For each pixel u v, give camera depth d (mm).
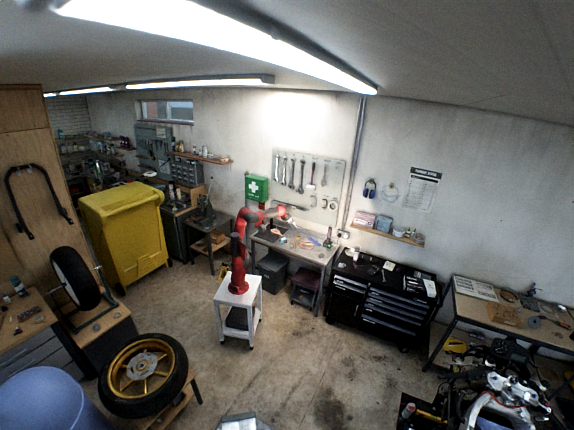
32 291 1669
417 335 2235
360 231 2651
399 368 2267
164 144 3705
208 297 3019
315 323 2786
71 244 1981
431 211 2258
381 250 2658
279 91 2544
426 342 2561
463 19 281
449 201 2145
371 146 2317
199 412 1772
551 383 1844
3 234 1473
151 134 3785
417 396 1992
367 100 2176
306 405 1914
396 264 2548
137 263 2897
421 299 2085
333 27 405
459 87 894
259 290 2518
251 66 990
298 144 2672
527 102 901
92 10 199
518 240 1947
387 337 2420
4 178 1405
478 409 1014
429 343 2346
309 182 2741
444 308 2529
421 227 2359
